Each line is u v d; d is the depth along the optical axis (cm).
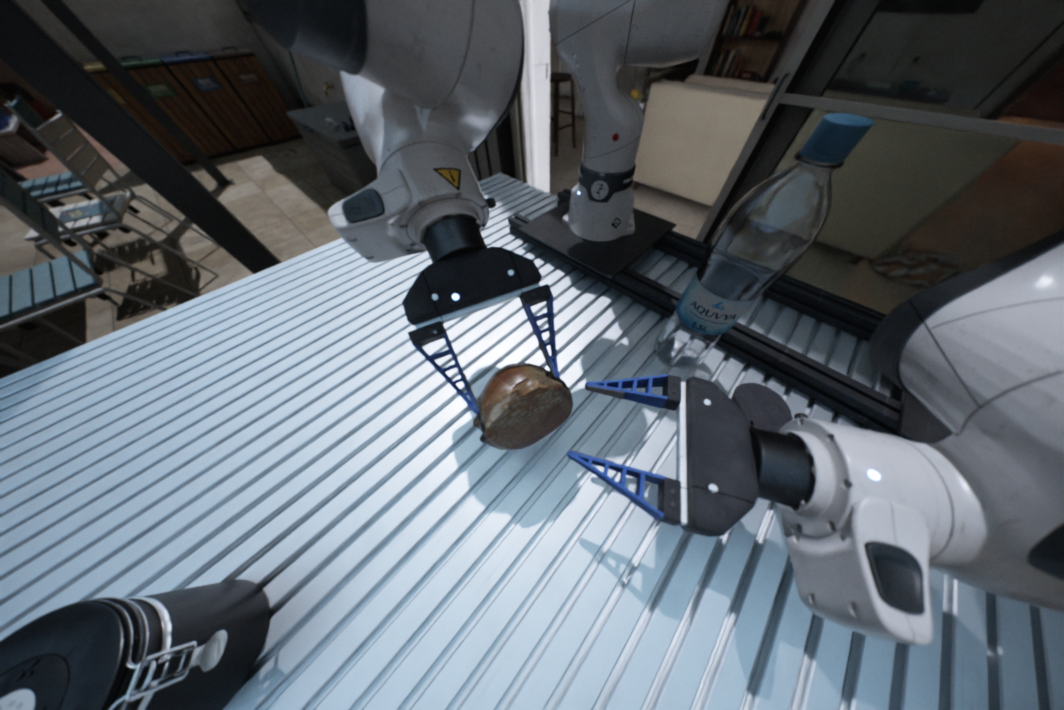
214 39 304.0
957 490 14.9
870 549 14.5
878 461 16.2
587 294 57.8
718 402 22.5
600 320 53.2
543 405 24.5
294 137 365.4
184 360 49.2
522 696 25.1
